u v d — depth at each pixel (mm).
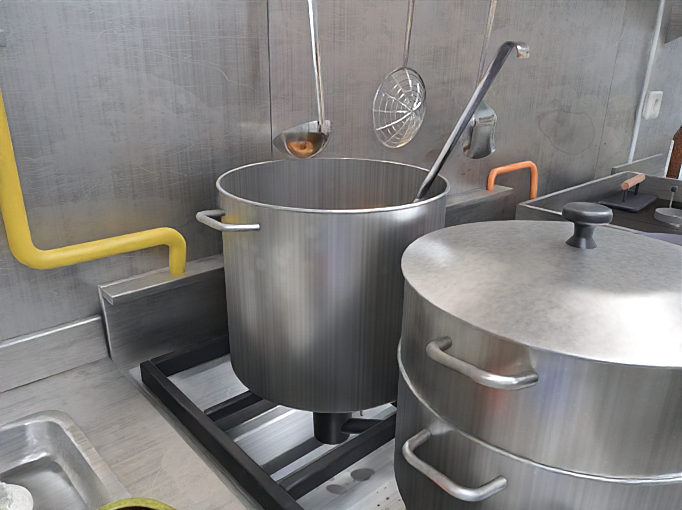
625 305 356
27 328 656
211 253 799
